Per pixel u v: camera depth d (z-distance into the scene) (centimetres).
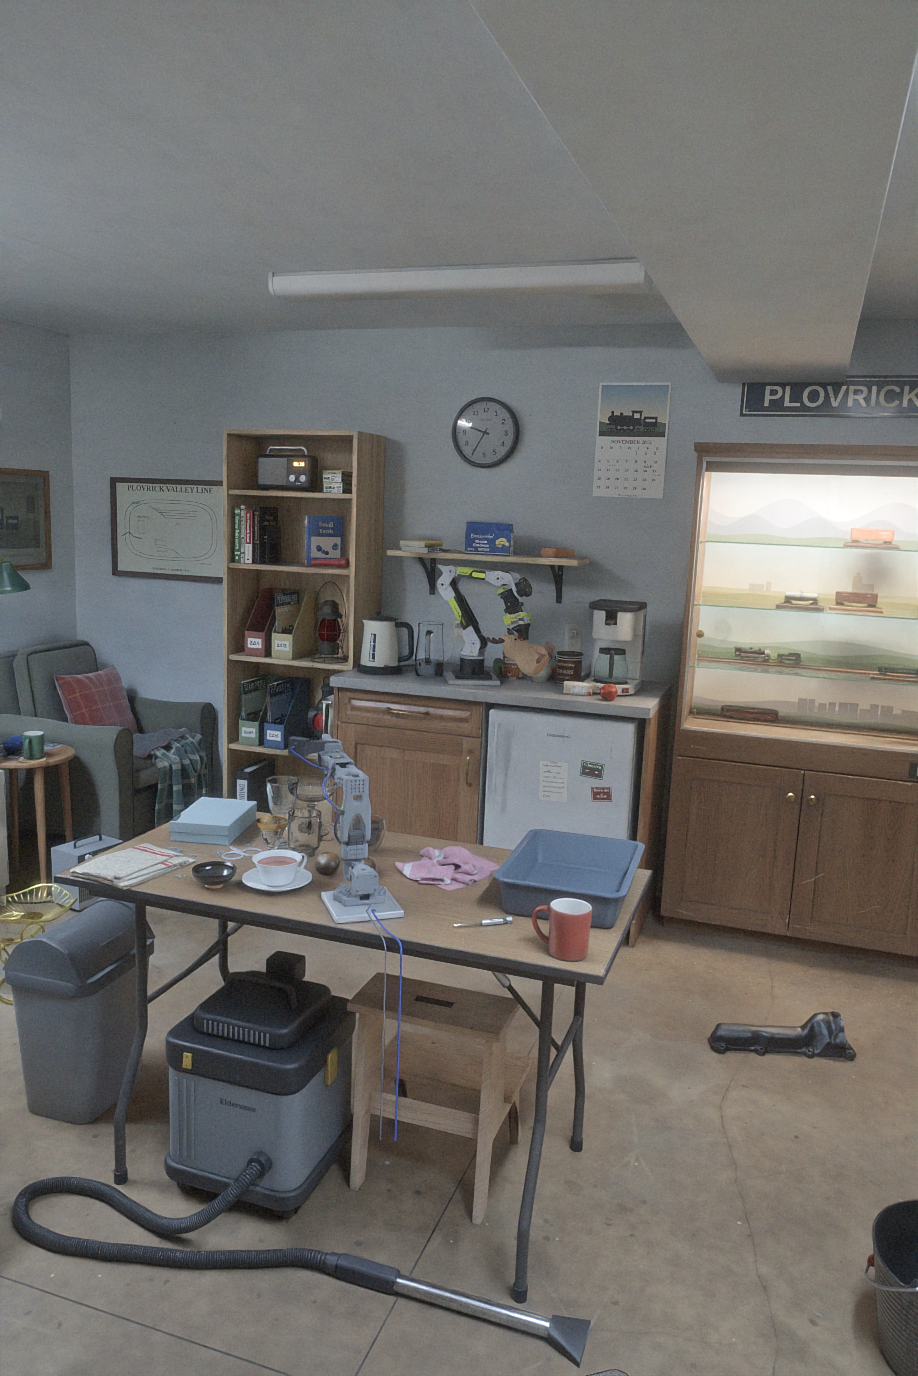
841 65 116.8
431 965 354.9
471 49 165.9
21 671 439.9
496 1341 195.1
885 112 129.5
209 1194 233.2
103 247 308.1
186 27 162.3
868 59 115.0
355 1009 229.3
